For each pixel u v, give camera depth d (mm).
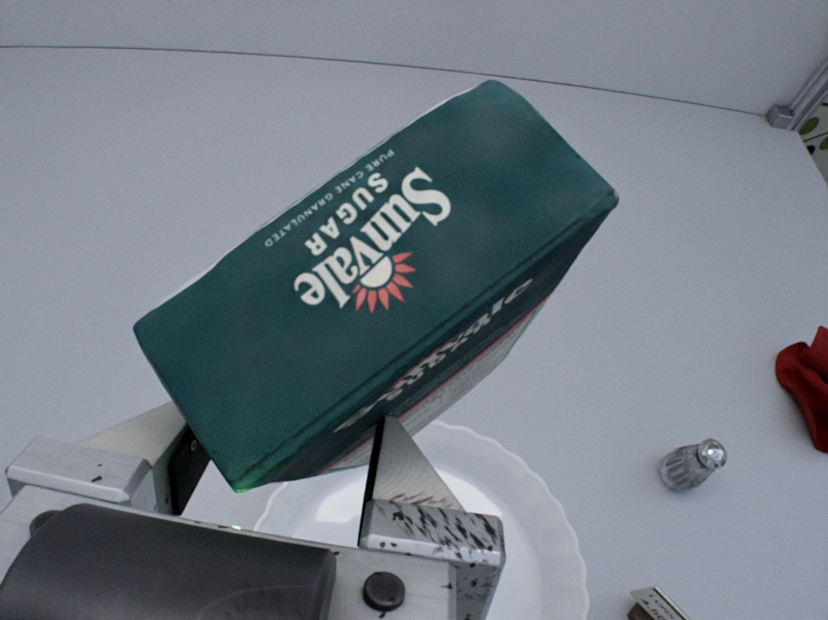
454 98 114
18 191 637
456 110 113
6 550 76
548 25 790
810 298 727
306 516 497
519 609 481
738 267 734
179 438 122
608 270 697
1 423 502
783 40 800
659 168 810
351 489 515
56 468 99
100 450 105
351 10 763
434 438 514
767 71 851
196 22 764
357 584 82
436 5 760
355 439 142
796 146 901
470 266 104
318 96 784
